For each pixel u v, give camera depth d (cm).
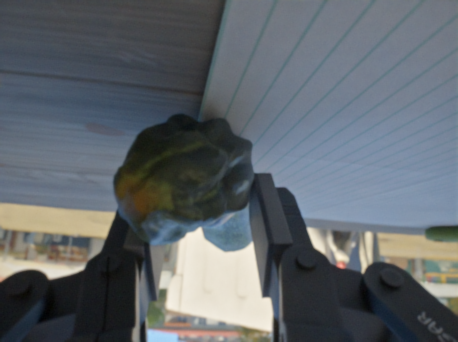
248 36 6.3
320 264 7.7
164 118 10.7
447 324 6.4
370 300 7.2
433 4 5.2
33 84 8.9
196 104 9.5
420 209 23.9
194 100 9.3
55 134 13.0
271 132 11.1
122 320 6.4
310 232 99.3
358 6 5.4
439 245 986.2
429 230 32.7
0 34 6.8
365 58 6.8
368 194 19.9
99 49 7.2
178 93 9.0
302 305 6.8
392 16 5.5
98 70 8.1
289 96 8.6
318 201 23.3
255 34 6.3
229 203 7.7
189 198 6.5
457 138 10.5
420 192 18.5
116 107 10.1
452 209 23.2
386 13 5.5
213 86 8.3
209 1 5.6
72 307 7.1
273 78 7.8
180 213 6.2
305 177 16.8
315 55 6.8
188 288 122.7
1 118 11.6
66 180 22.0
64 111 10.7
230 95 8.7
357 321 7.4
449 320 6.5
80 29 6.6
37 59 7.7
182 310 121.9
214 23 6.2
